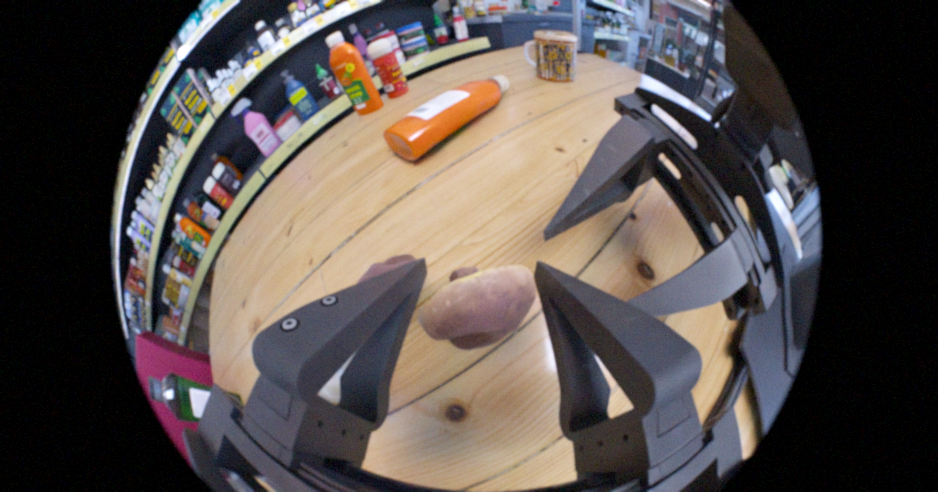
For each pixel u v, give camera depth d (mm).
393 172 239
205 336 473
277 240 243
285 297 185
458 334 80
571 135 214
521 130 233
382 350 64
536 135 223
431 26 665
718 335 72
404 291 75
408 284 78
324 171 296
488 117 261
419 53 517
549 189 181
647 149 67
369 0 265
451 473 84
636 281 125
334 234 212
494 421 103
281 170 732
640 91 76
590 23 601
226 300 221
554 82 298
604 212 159
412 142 198
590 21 588
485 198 190
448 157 230
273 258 226
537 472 75
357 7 265
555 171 190
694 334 86
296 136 452
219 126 330
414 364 132
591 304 51
